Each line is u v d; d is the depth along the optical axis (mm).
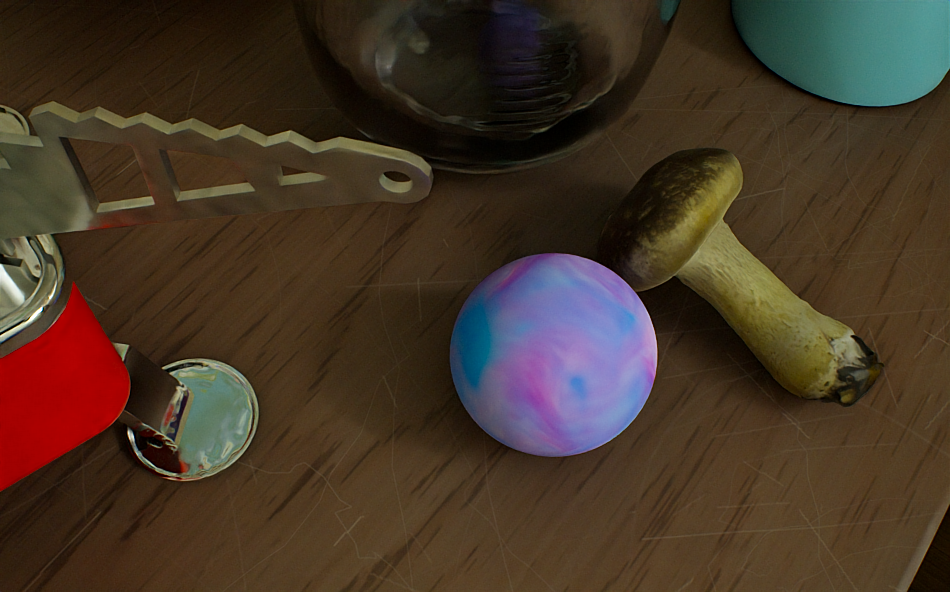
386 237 191
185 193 105
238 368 175
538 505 163
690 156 169
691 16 231
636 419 173
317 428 169
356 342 179
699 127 211
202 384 171
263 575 155
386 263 188
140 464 162
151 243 188
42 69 212
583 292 144
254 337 178
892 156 209
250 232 191
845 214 200
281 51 218
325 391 173
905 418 175
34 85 210
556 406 142
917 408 176
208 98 209
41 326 116
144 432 162
